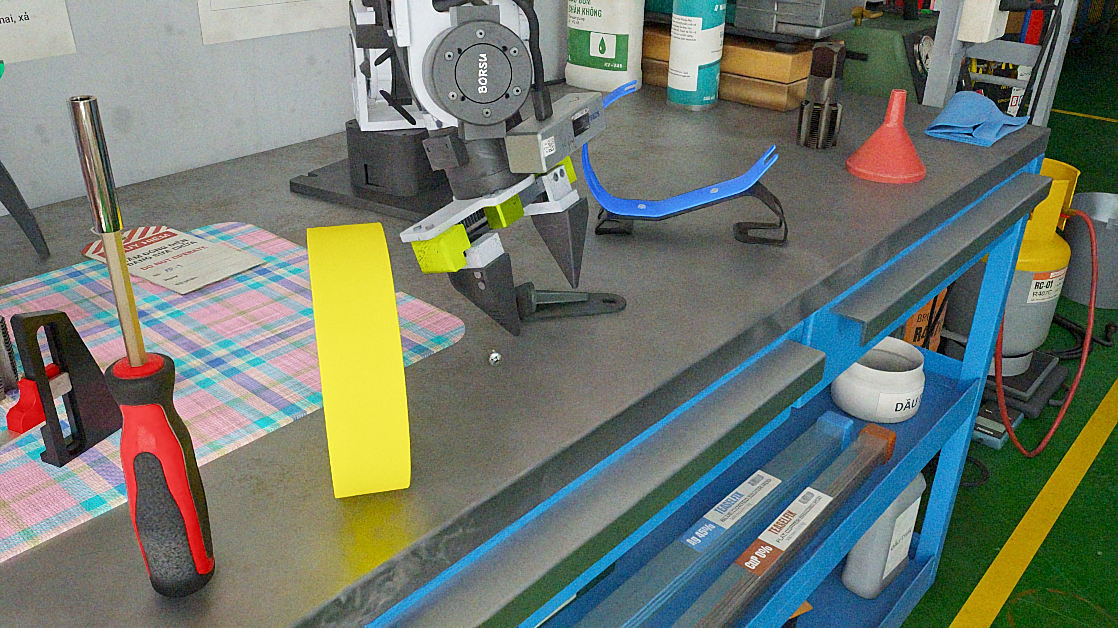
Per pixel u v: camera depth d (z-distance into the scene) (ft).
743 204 2.906
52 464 1.651
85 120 1.074
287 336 2.088
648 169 3.198
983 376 4.202
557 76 4.507
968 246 3.006
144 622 1.337
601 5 3.999
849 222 2.783
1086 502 6.085
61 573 1.422
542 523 1.744
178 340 2.064
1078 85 16.630
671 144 3.463
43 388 1.578
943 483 4.489
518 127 1.844
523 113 3.816
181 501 1.297
